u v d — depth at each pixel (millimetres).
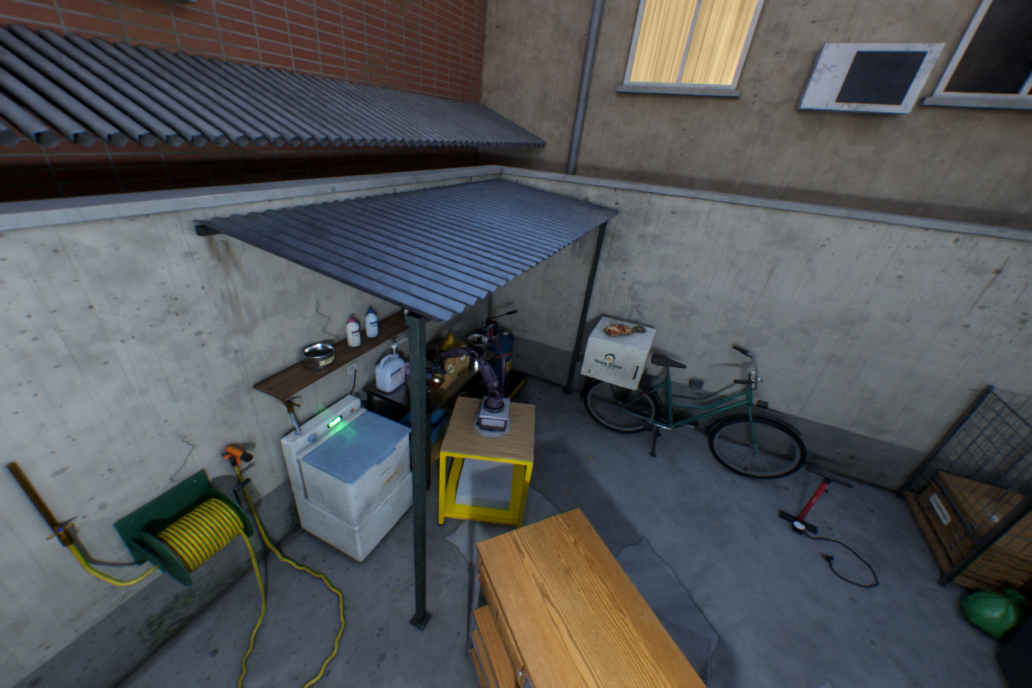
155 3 2104
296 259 1459
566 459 3364
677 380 3732
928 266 2648
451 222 2209
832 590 2523
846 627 2331
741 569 2603
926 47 3072
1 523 1327
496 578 1546
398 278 1437
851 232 2749
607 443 3577
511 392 4045
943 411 2936
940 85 3275
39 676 1558
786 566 2645
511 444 2467
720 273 3207
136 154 2217
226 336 1822
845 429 3274
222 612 2158
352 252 1573
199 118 1744
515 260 1815
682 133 4207
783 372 3303
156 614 1921
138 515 1697
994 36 3083
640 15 3927
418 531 1793
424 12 3761
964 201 3515
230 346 1853
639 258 3433
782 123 3830
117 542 1667
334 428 2432
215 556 2125
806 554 2736
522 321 4213
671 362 3204
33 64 1586
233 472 2070
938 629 2359
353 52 3223
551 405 4013
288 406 2172
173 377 1671
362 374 2765
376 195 2379
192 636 2051
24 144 1852
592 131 4570
